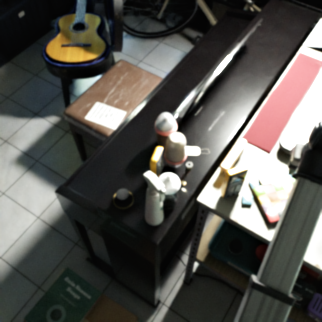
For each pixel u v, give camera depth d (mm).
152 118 1583
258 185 1203
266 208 1146
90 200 1306
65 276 1687
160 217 1113
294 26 1722
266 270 733
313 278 1450
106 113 1996
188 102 1443
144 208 1180
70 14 2366
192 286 1962
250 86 1496
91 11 2406
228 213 1156
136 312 1887
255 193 1182
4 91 2788
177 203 1191
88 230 2144
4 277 1988
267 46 1639
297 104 1417
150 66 2949
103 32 2327
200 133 1356
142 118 1591
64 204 1416
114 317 1619
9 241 2105
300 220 732
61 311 1601
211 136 1348
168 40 3135
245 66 1564
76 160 2426
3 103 2717
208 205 1172
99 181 1401
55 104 2712
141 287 1704
